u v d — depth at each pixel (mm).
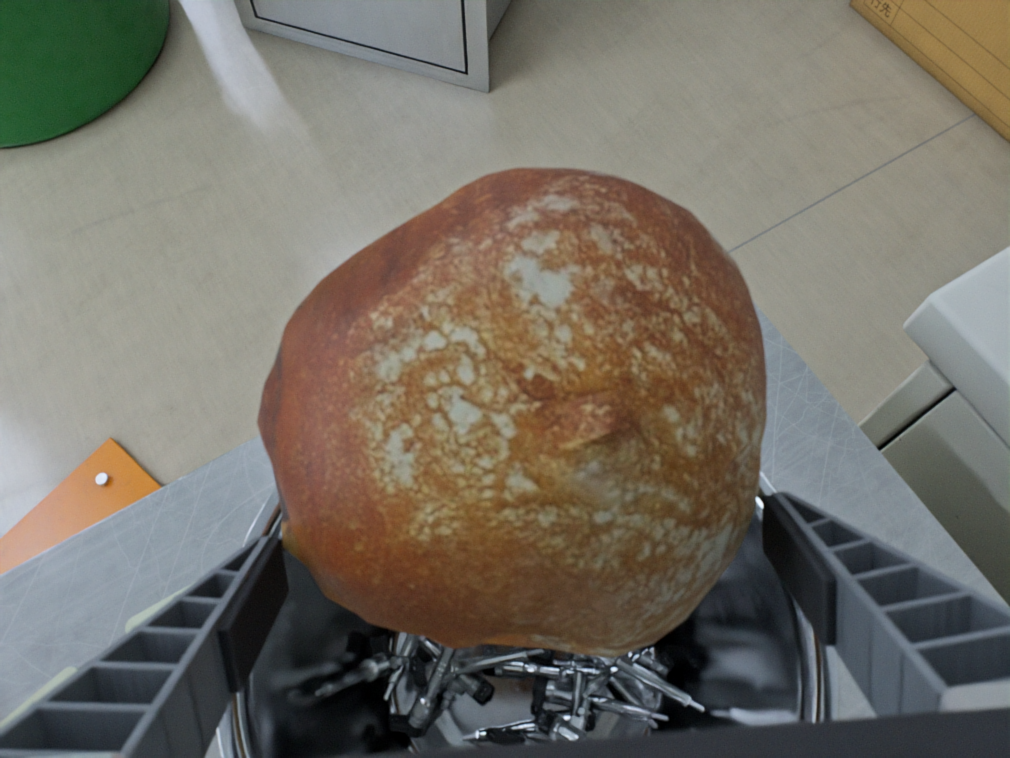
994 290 374
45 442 1279
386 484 127
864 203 1399
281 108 1537
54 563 340
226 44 1610
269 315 1356
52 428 1288
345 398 128
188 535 343
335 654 289
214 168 1486
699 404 125
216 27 1630
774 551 152
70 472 1257
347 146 1494
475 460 121
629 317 123
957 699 93
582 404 120
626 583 129
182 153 1503
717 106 1497
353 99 1539
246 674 136
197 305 1369
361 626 306
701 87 1517
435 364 124
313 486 135
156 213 1450
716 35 1568
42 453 1271
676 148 1462
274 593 154
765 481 239
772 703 238
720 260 137
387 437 126
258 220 1435
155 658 130
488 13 1502
